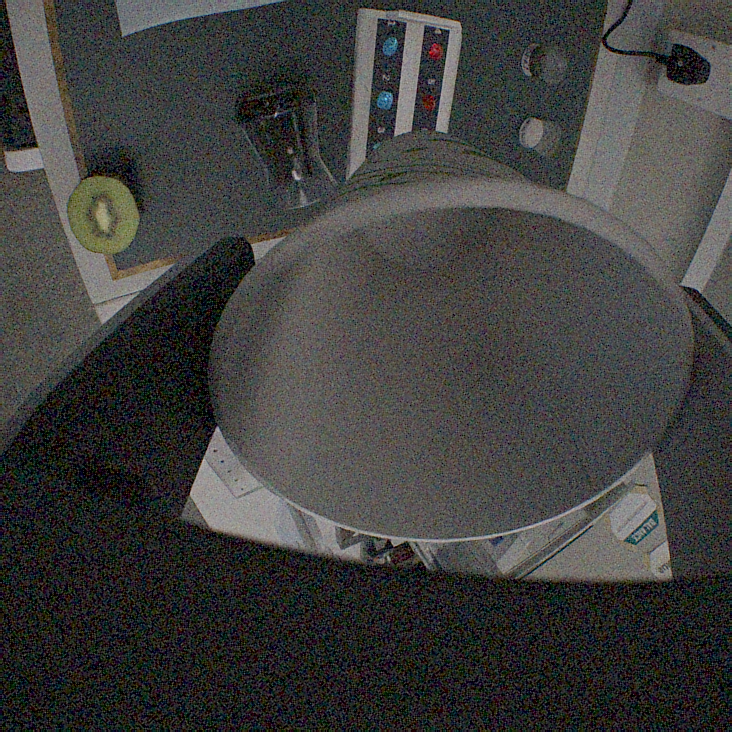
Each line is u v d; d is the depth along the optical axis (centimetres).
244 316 5.3
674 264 43.4
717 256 36.1
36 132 20.6
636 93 38.0
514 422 10.1
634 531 59.2
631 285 5.8
